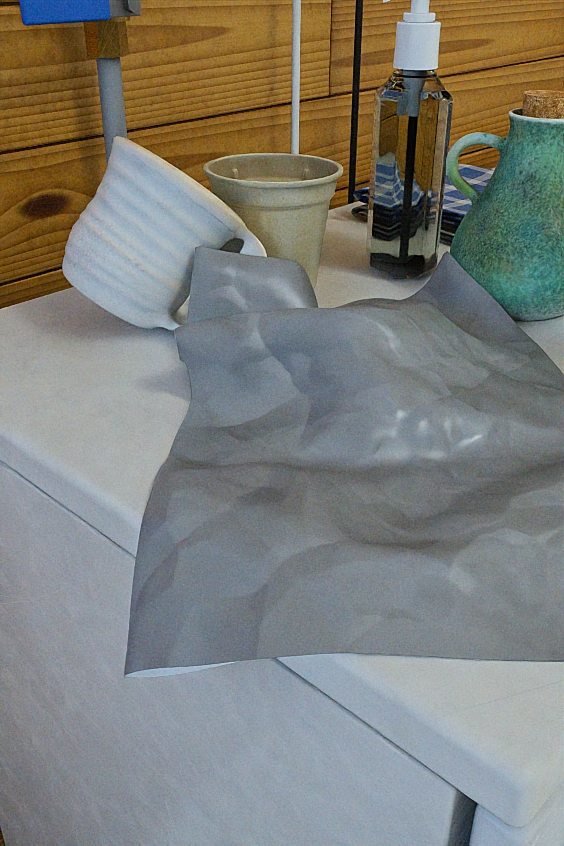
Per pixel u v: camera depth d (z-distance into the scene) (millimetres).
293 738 335
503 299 536
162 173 474
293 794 352
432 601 310
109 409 448
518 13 1022
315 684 310
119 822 522
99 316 560
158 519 355
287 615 311
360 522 347
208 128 738
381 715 288
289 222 546
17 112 606
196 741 400
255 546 334
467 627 302
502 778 256
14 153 617
